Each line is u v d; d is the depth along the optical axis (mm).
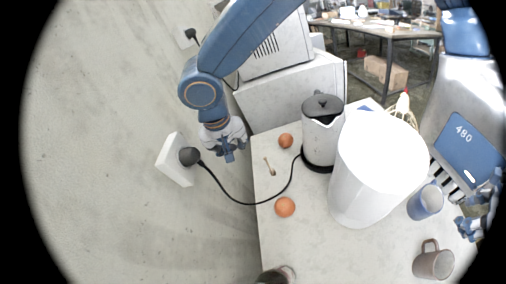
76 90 85
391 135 190
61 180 53
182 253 183
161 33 297
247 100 699
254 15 124
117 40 154
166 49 317
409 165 145
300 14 488
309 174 470
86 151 96
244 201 545
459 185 138
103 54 127
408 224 228
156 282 106
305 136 414
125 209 128
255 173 548
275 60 632
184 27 387
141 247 122
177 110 326
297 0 115
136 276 87
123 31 165
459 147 135
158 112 257
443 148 185
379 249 228
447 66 133
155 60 268
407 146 164
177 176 236
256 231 537
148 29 242
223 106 232
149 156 207
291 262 295
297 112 781
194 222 253
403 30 909
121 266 78
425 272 93
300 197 425
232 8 114
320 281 233
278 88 673
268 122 808
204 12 760
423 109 1159
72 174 70
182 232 210
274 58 625
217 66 166
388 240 232
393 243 219
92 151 105
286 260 303
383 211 181
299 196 428
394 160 162
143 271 101
